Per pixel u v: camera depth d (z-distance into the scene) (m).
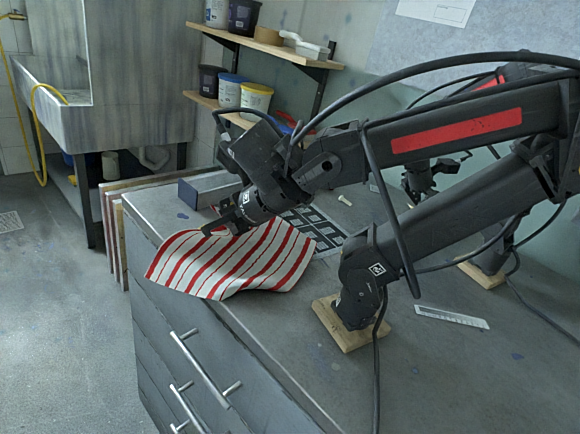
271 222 0.639
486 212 0.345
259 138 0.369
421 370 0.456
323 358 0.439
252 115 1.223
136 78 1.425
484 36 0.785
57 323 1.323
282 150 0.369
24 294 1.398
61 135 1.364
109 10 1.222
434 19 0.850
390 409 0.396
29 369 1.146
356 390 0.408
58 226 1.816
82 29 1.956
